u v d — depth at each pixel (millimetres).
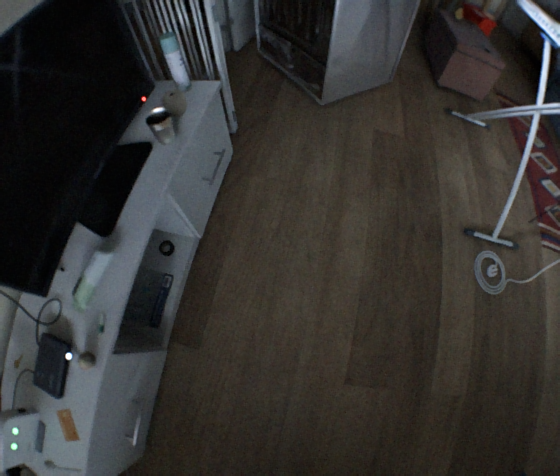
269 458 787
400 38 1076
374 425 813
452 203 1124
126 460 617
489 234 1060
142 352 698
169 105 693
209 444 810
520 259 1005
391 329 940
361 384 873
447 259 1027
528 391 773
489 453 698
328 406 851
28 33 262
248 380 897
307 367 907
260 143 1271
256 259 1060
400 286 997
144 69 644
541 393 754
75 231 624
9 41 233
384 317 958
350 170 1198
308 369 904
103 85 518
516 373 816
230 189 1180
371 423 817
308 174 1195
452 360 875
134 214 632
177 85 769
